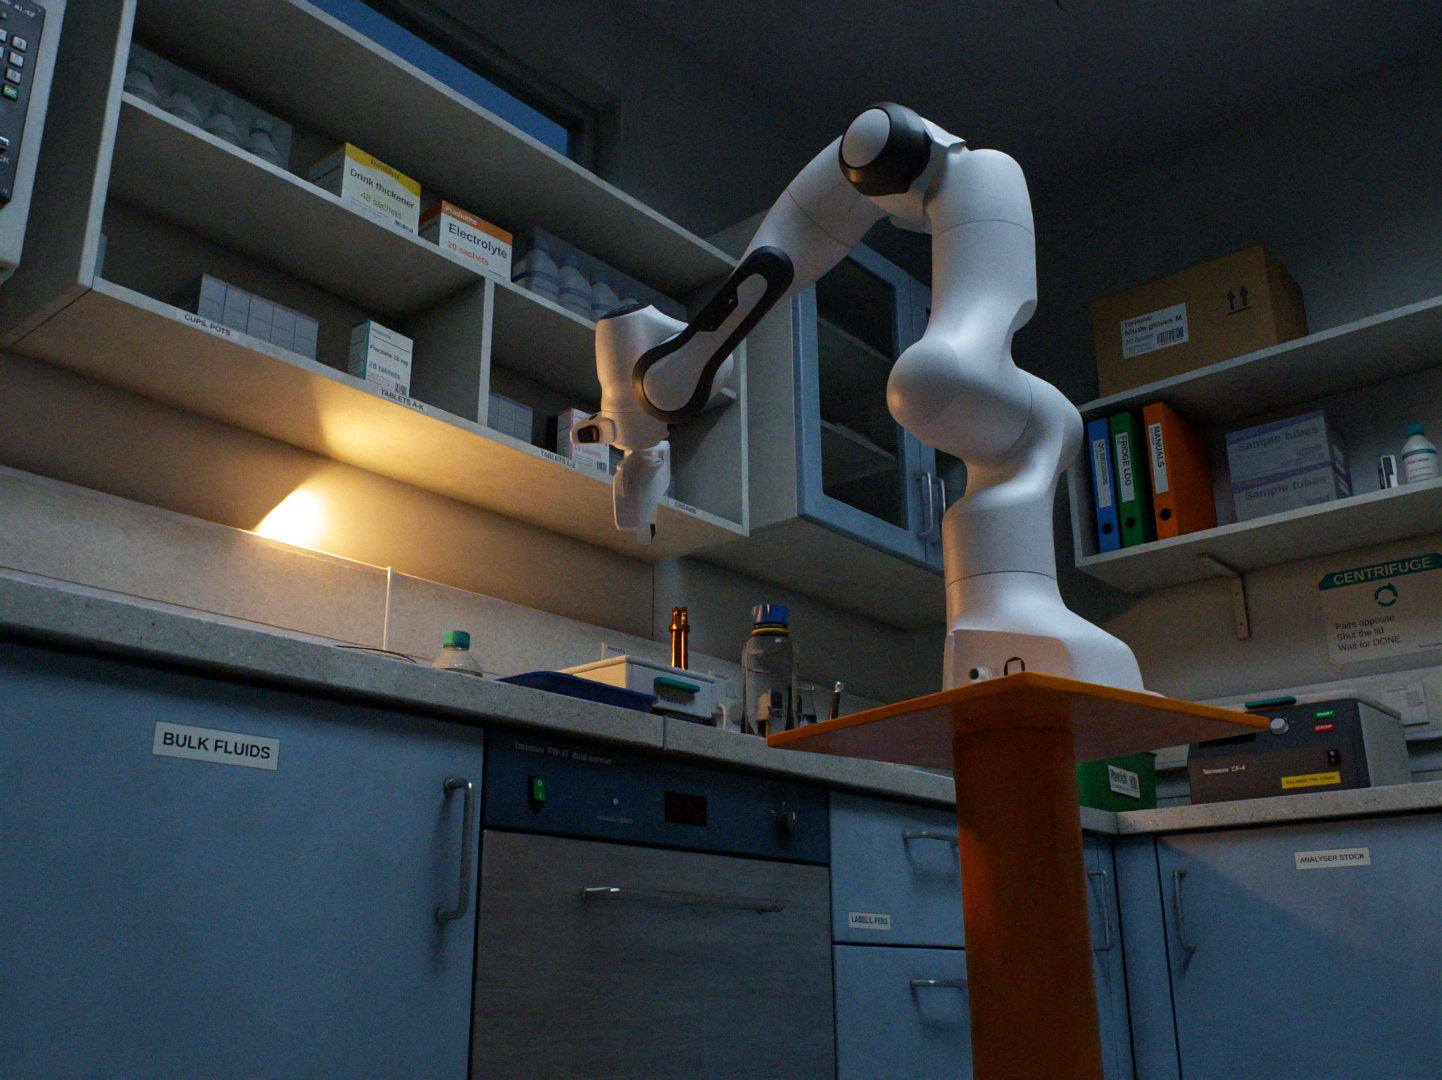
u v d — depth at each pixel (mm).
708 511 2462
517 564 2284
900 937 1907
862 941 1838
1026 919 1201
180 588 1771
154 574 1747
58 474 1717
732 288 1628
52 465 1714
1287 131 3216
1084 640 1219
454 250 2107
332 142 2167
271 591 1873
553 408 2423
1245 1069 2235
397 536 2104
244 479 1920
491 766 1414
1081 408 3071
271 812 1212
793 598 2865
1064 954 1193
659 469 1898
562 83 2742
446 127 2138
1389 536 2798
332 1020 1214
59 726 1087
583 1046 1427
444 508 2189
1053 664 1217
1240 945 2287
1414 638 2758
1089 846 2406
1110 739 1316
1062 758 1257
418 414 1891
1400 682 2723
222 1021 1137
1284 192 3184
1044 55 3056
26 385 1710
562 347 2280
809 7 2902
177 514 1792
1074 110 3246
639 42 2882
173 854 1135
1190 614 3084
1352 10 2924
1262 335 2844
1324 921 2210
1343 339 2739
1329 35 3000
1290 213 3161
